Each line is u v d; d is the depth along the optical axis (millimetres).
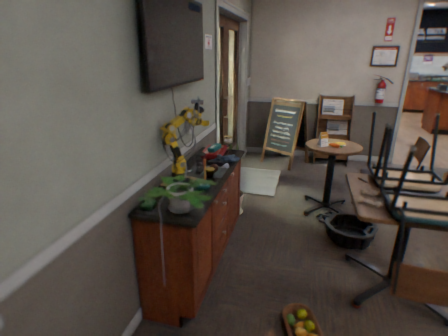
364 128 4853
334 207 3390
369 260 2640
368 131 4851
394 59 4426
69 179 1302
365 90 4672
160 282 1920
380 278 2429
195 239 1795
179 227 1740
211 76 3085
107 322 1684
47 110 1157
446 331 1966
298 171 4612
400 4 4207
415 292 1706
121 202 1692
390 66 4479
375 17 4334
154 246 1837
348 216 3084
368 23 4380
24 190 1093
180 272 1848
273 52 4855
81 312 1461
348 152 3003
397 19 4271
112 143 1573
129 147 1732
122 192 1693
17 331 1121
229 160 2559
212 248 2211
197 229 1840
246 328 1998
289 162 4623
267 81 5025
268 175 4445
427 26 8668
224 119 4187
